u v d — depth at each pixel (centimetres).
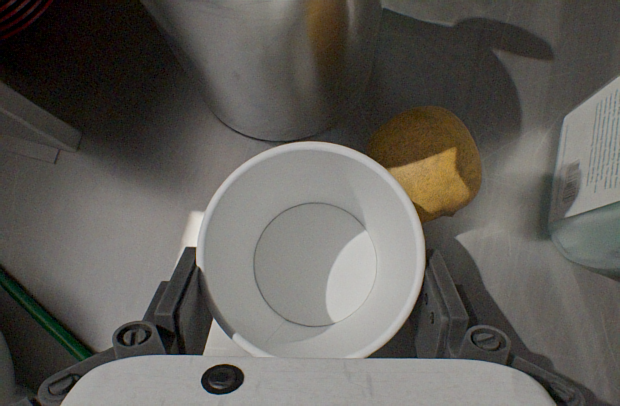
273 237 22.1
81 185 23.7
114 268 22.9
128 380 9.1
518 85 23.6
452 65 23.9
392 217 17.3
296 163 17.1
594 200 17.5
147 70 24.7
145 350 11.9
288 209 22.4
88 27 25.3
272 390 8.9
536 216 22.4
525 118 23.3
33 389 22.0
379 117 23.6
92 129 24.2
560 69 23.6
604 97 18.5
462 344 12.1
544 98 23.4
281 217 22.3
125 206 23.4
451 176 19.0
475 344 12.4
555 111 23.3
